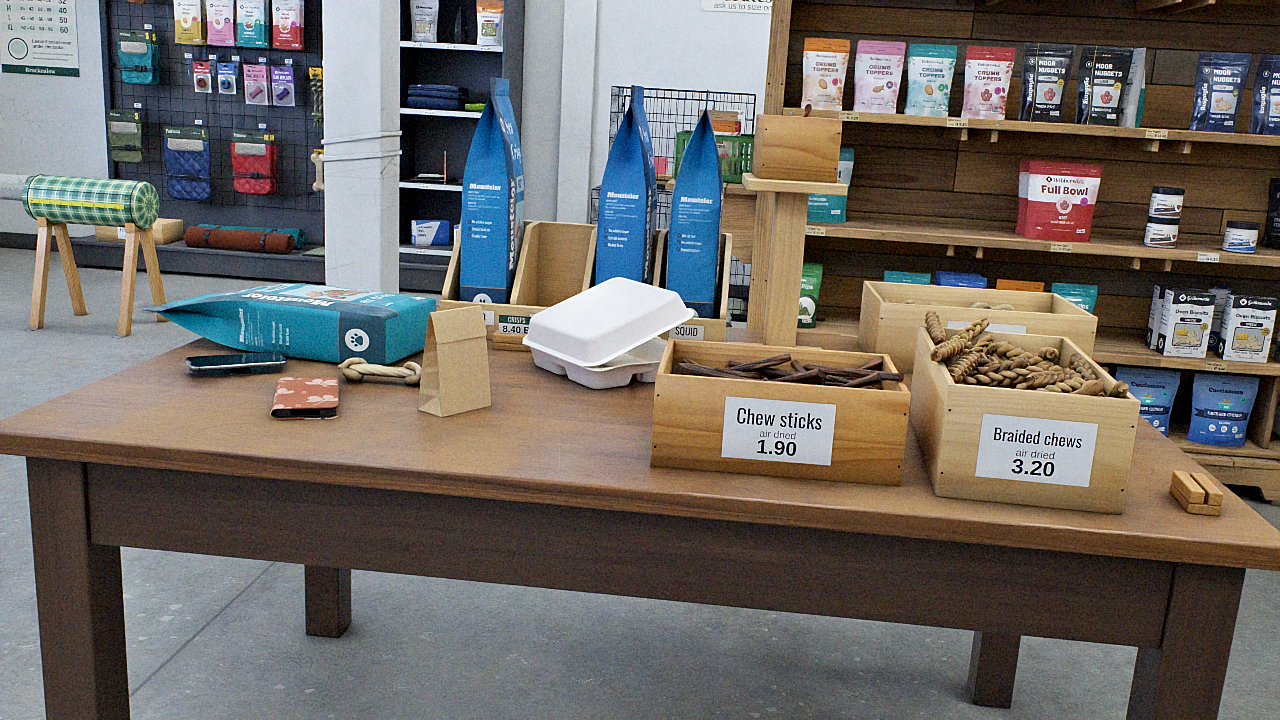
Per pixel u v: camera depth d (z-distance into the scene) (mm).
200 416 1434
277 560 1378
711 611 2554
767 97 3462
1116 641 1285
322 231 6732
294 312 1730
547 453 1365
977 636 2216
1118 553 1217
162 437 1343
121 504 1384
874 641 2454
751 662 2330
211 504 1370
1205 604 1255
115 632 1475
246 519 1370
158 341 4804
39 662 2172
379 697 2117
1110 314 3855
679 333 1934
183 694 2089
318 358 1737
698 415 1320
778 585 1314
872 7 3713
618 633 2424
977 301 2082
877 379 1333
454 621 2435
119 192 4813
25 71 6733
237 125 6641
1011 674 2187
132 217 4825
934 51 3412
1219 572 1245
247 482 1358
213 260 6352
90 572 1407
